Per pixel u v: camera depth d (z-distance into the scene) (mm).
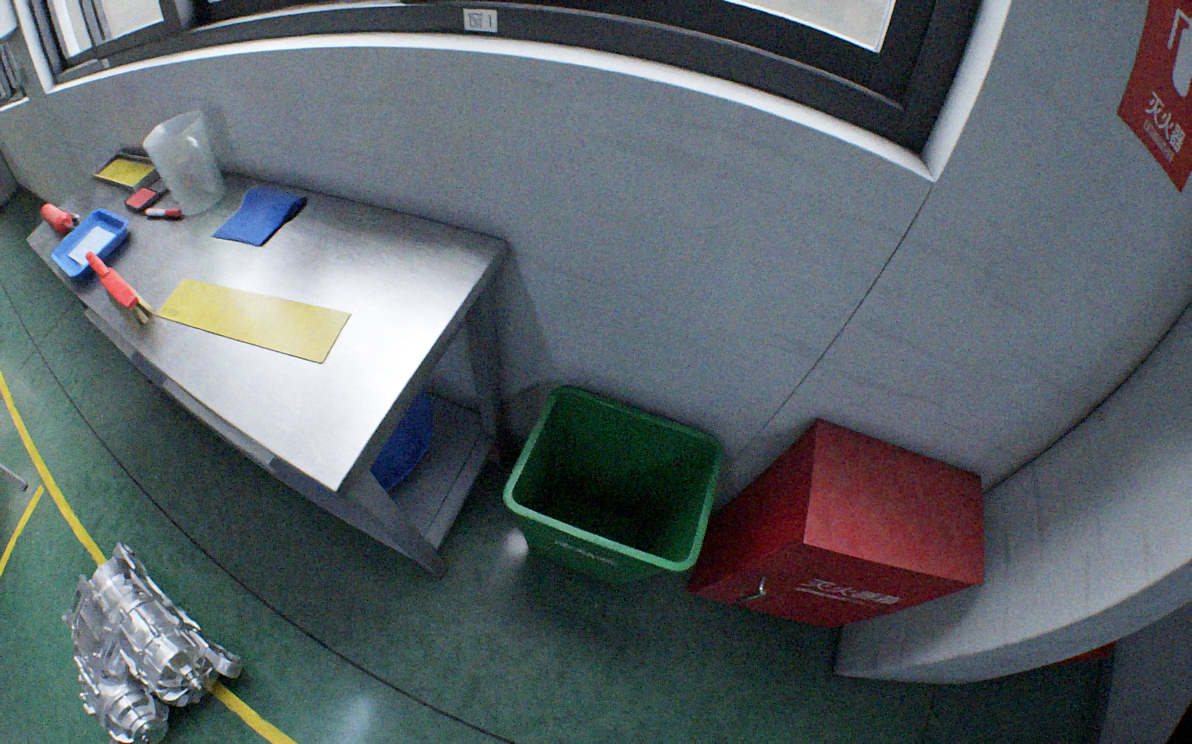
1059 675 534
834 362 618
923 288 458
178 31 700
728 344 694
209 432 1337
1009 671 504
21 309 1709
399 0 570
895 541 559
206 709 773
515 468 798
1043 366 402
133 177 930
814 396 688
